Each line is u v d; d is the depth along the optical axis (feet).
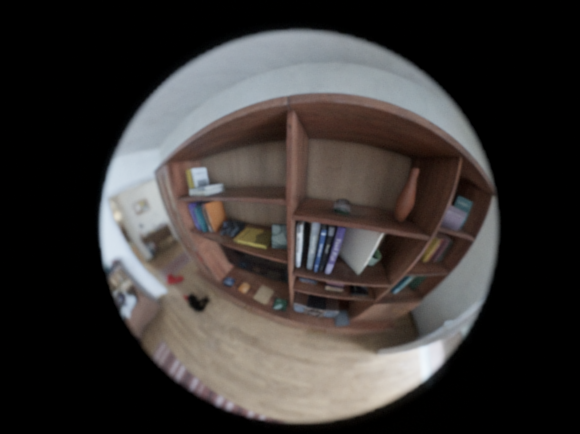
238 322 3.362
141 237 3.464
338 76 0.736
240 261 3.132
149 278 2.328
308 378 1.644
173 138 1.775
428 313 2.089
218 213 2.150
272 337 3.049
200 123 1.503
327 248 1.468
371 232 1.330
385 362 1.592
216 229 2.151
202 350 1.751
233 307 3.942
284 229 1.775
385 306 1.640
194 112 1.303
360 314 2.017
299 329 3.442
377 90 0.707
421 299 1.400
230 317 3.472
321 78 0.822
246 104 1.250
